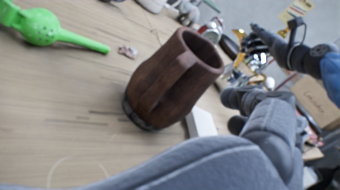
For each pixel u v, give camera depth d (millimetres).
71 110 347
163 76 323
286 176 60
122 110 424
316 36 3041
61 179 273
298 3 3268
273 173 56
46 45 401
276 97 101
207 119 566
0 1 364
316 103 2197
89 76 424
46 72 362
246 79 781
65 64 402
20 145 266
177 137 482
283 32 712
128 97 407
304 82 2297
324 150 2224
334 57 395
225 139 58
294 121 88
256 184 51
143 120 405
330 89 377
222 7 4213
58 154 290
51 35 365
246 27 3800
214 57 420
